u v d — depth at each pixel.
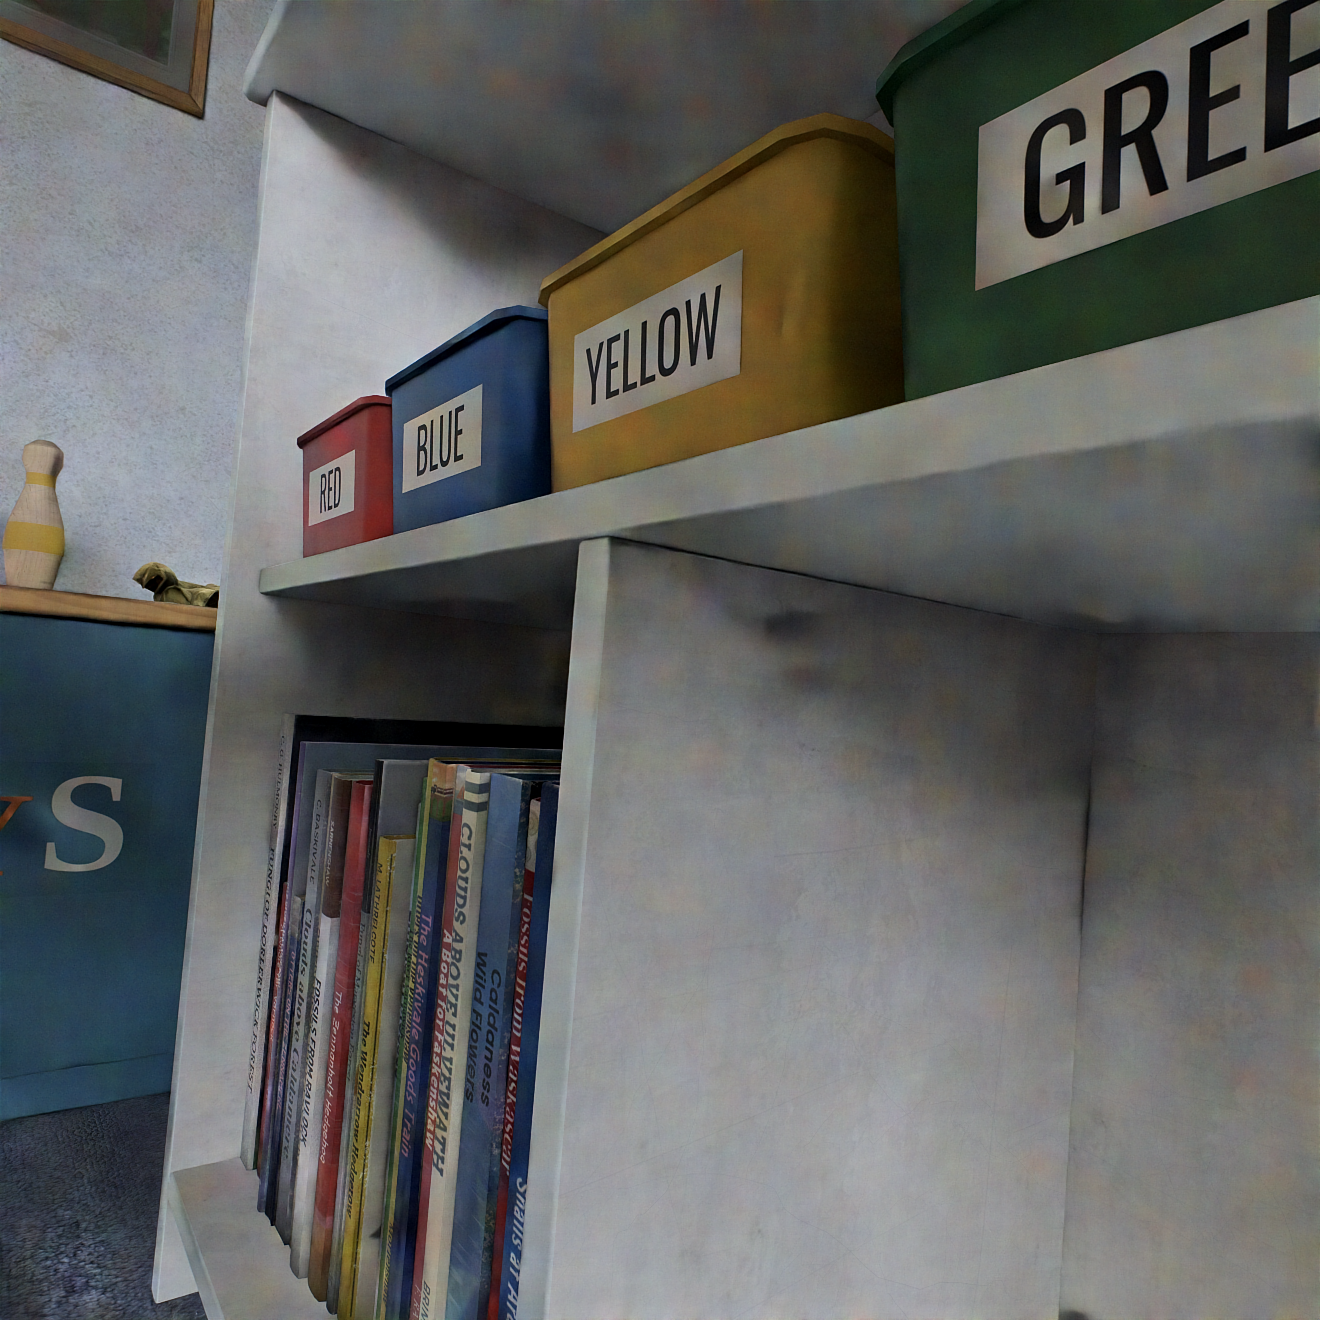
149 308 1.245
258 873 0.642
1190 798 0.420
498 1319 0.332
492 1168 0.354
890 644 0.364
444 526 0.384
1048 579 0.303
